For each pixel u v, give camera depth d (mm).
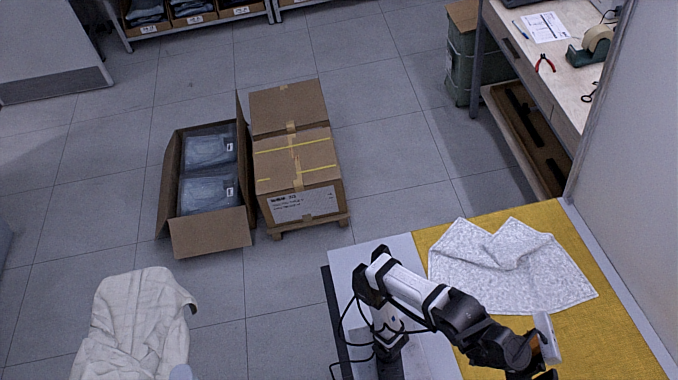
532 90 2231
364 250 1691
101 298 1664
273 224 2753
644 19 1166
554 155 2658
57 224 3115
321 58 3835
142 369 1504
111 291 1703
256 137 2858
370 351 1452
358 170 3074
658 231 1290
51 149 3574
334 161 2644
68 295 2774
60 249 2987
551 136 2743
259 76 3794
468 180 2915
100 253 2929
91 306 2710
